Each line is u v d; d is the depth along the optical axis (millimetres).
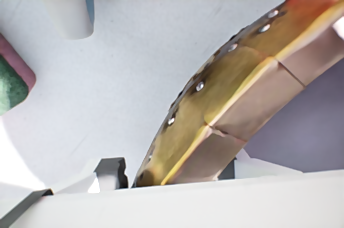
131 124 237
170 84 229
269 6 219
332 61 82
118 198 65
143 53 213
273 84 81
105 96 221
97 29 198
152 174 101
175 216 56
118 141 241
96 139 236
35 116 215
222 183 68
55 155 234
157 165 100
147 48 212
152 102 232
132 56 212
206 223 53
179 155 90
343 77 220
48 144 228
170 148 98
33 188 243
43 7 184
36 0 181
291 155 271
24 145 224
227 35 221
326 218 51
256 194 61
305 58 80
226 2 210
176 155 92
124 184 117
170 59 219
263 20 98
